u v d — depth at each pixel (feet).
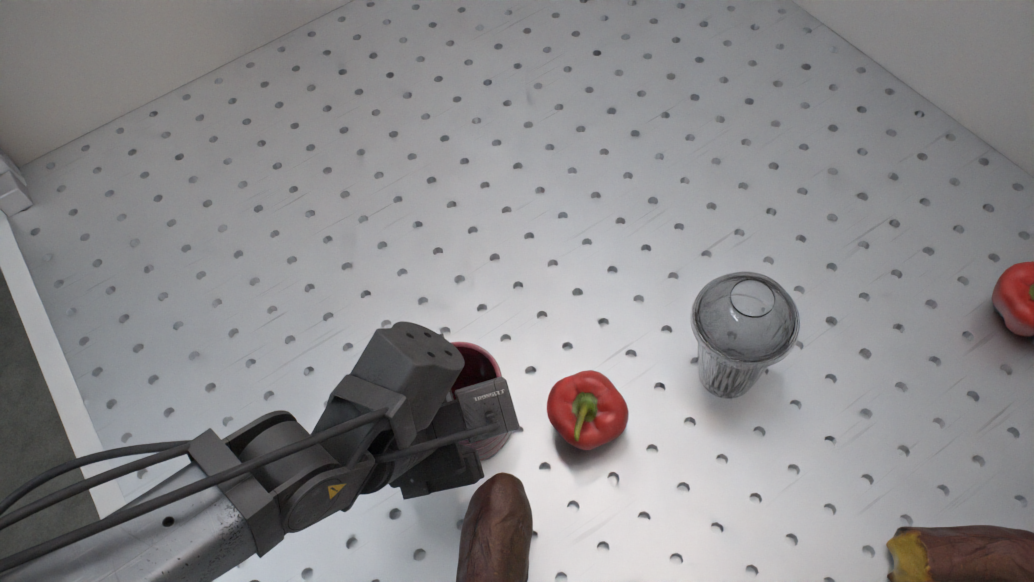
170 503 1.507
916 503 2.594
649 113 3.519
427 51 3.823
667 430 2.782
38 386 6.396
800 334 2.927
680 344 2.944
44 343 3.171
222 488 1.584
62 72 3.449
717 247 3.143
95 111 3.666
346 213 3.369
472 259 3.203
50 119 3.569
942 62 3.266
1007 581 2.308
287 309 3.152
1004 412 2.723
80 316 3.210
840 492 2.630
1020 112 3.086
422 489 2.304
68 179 3.587
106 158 3.633
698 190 3.289
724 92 3.547
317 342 3.066
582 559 2.586
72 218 3.470
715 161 3.389
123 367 3.077
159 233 3.392
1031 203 3.134
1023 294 2.718
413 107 3.646
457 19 3.919
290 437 1.707
